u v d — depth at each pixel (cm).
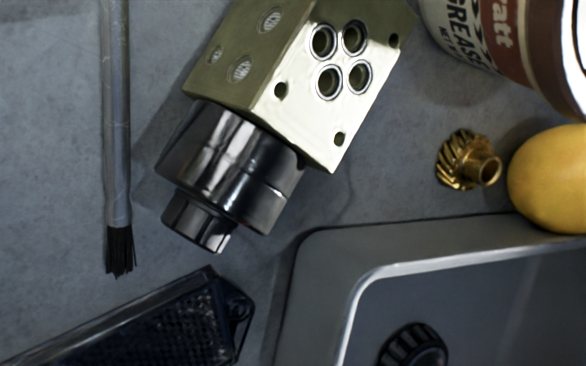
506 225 32.4
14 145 20.3
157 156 23.1
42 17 19.5
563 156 30.0
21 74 19.7
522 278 37.9
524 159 31.5
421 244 27.7
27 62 19.7
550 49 20.5
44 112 20.5
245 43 20.1
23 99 20.0
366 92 20.7
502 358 39.4
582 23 20.8
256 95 18.2
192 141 19.2
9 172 20.5
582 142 29.9
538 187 30.5
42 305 22.7
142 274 24.4
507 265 36.7
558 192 29.9
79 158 21.6
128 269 23.1
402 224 30.2
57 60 20.2
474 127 31.8
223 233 19.8
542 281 37.4
